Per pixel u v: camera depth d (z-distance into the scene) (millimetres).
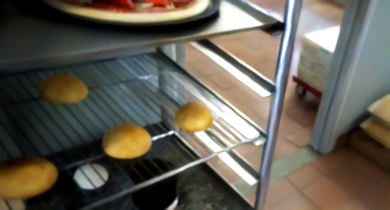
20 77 823
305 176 1958
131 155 600
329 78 1894
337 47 1792
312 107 2529
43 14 475
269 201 1774
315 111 2493
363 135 2180
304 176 1957
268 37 3343
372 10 1637
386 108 2012
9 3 480
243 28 535
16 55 395
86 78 914
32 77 837
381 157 2103
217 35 516
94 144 936
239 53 2989
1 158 892
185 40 484
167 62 879
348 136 2211
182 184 884
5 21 444
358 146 2197
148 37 481
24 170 511
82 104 943
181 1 540
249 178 782
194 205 840
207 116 689
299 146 2155
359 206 1849
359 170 2073
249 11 610
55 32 446
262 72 2803
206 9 582
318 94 2386
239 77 669
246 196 1773
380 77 2081
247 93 2529
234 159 822
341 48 1762
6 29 431
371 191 1953
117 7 504
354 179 2005
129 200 824
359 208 1839
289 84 2728
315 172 1998
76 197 810
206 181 905
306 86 2440
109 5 497
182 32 511
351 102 1999
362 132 2204
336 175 2005
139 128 620
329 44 2290
